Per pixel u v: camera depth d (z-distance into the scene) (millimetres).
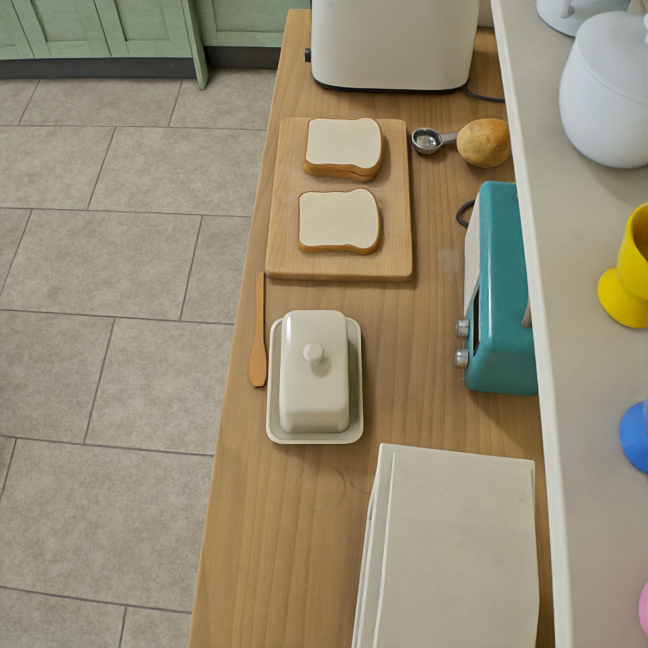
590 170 400
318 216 887
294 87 1068
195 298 1915
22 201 2115
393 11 918
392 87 1039
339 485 730
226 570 682
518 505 510
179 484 1632
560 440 310
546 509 713
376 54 984
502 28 476
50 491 1617
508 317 685
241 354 815
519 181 409
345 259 867
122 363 1807
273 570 682
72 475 1640
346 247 864
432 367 805
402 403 781
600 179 396
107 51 2237
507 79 452
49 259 1991
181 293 1925
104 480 1635
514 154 425
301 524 708
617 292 340
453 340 824
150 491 1622
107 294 1924
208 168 2179
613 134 363
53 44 2214
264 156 987
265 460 745
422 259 888
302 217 887
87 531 1566
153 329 1863
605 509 292
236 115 2310
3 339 1846
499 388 756
